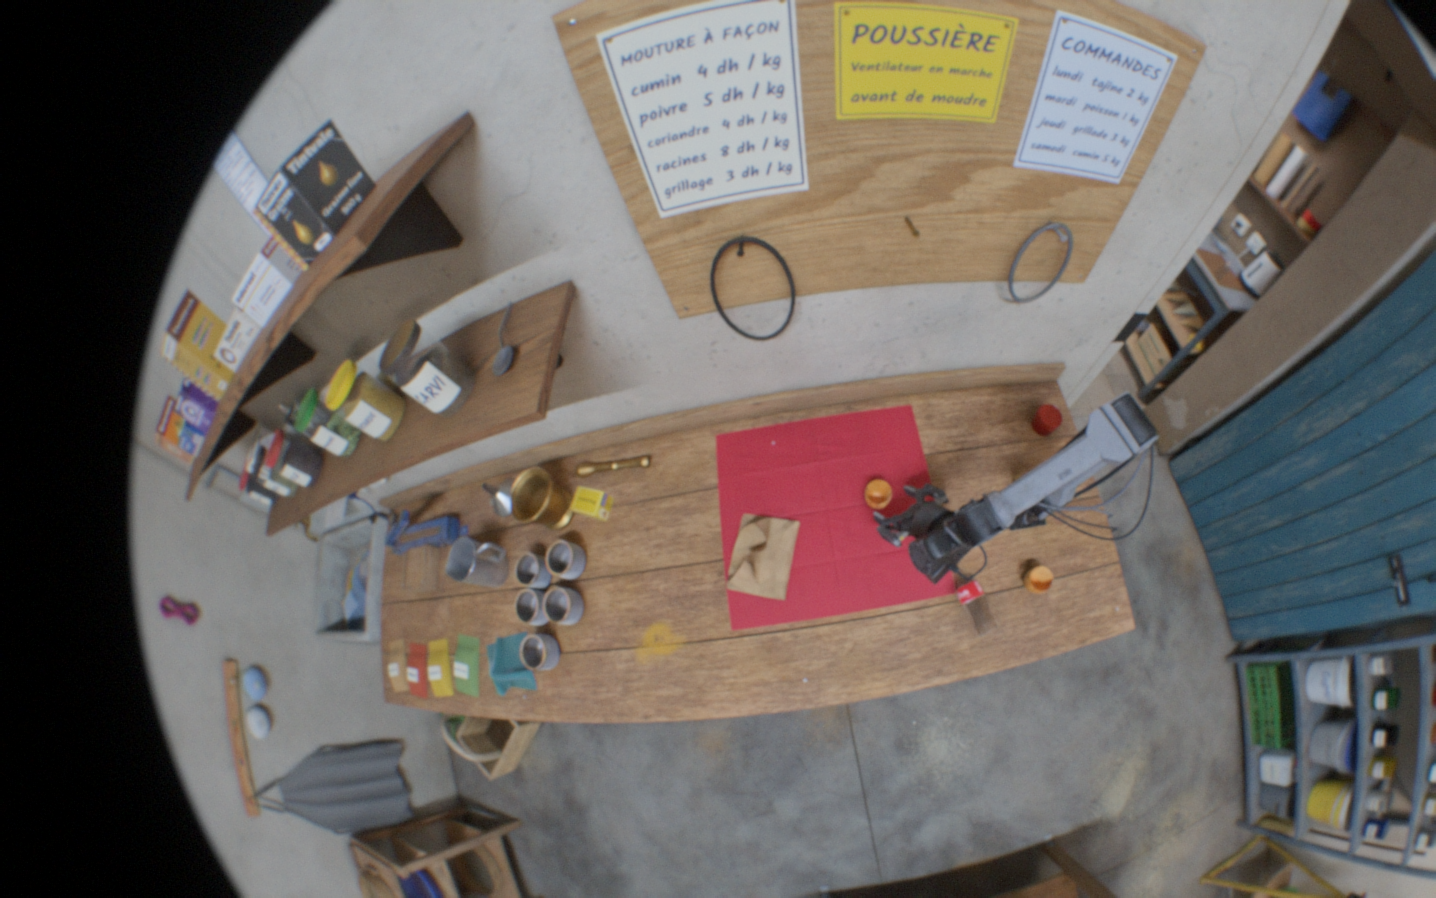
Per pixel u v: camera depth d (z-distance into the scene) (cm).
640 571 86.4
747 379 86.6
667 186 39.8
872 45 27.1
